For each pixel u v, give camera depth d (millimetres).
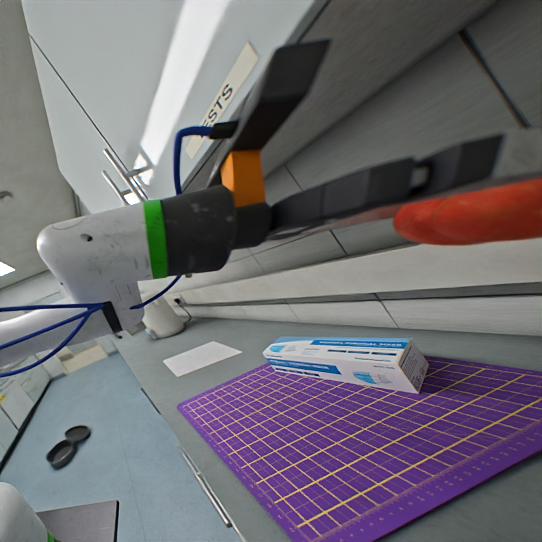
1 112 932
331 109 271
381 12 154
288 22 141
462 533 164
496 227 121
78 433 1652
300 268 487
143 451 1247
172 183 330
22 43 742
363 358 312
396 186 98
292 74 102
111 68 290
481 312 322
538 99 208
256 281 619
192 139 253
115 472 1179
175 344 897
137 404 1793
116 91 309
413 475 205
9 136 1054
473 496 179
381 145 304
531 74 204
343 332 487
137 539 817
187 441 362
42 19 348
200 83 209
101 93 339
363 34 168
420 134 273
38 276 3714
